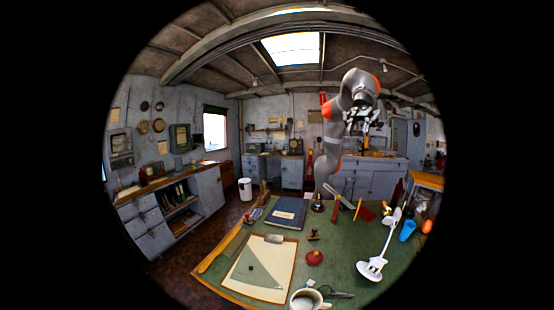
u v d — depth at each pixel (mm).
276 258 353
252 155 2746
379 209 529
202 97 1840
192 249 976
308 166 2747
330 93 2351
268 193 811
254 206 739
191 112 1670
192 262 786
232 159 3000
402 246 207
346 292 155
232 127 2908
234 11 360
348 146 2488
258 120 3048
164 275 432
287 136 2884
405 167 1247
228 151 2815
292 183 2596
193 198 1376
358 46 649
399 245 223
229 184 2670
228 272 272
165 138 1255
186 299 303
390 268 153
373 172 1520
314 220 574
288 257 356
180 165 1335
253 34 626
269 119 2949
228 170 2632
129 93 503
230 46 751
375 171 1493
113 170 403
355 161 1601
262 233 501
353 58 905
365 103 268
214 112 2200
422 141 1189
